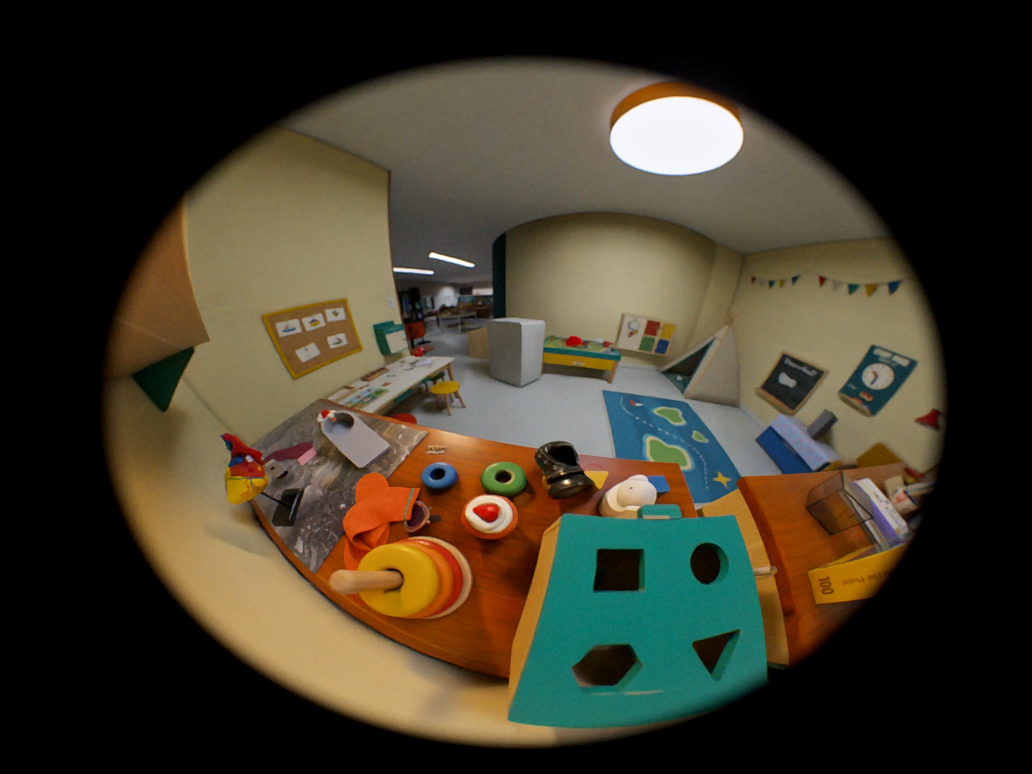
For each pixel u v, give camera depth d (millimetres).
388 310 1337
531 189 1026
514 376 2068
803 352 800
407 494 257
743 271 1337
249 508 127
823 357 571
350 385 1154
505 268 2902
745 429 1388
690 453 1184
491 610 111
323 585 83
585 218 1539
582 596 68
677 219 1080
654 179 537
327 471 263
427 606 80
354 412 455
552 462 265
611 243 1686
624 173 567
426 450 355
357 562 132
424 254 3290
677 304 2043
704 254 1423
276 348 567
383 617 75
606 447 1313
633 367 2872
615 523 119
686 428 1468
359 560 136
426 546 149
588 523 122
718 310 1979
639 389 2180
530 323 1692
